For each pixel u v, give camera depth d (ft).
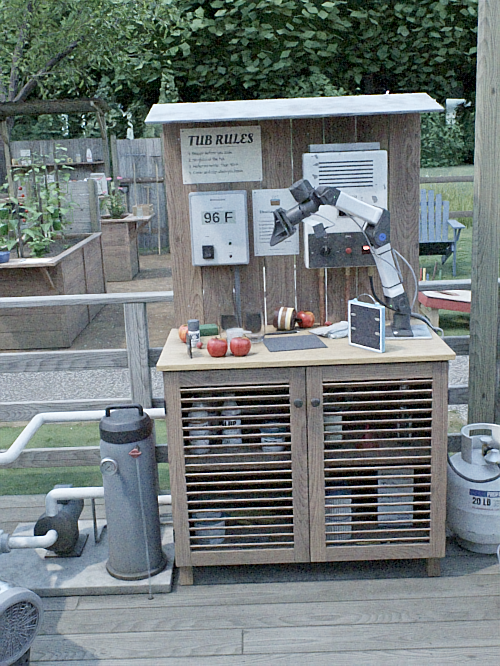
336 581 9.488
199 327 9.414
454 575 9.518
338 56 121.397
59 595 9.394
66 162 38.172
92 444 14.231
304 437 8.970
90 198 26.153
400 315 9.521
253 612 8.935
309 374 8.792
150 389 11.596
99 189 37.582
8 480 12.828
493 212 10.456
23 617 7.726
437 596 9.094
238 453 9.030
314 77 117.991
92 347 21.125
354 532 9.248
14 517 11.494
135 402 11.579
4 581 7.796
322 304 10.137
